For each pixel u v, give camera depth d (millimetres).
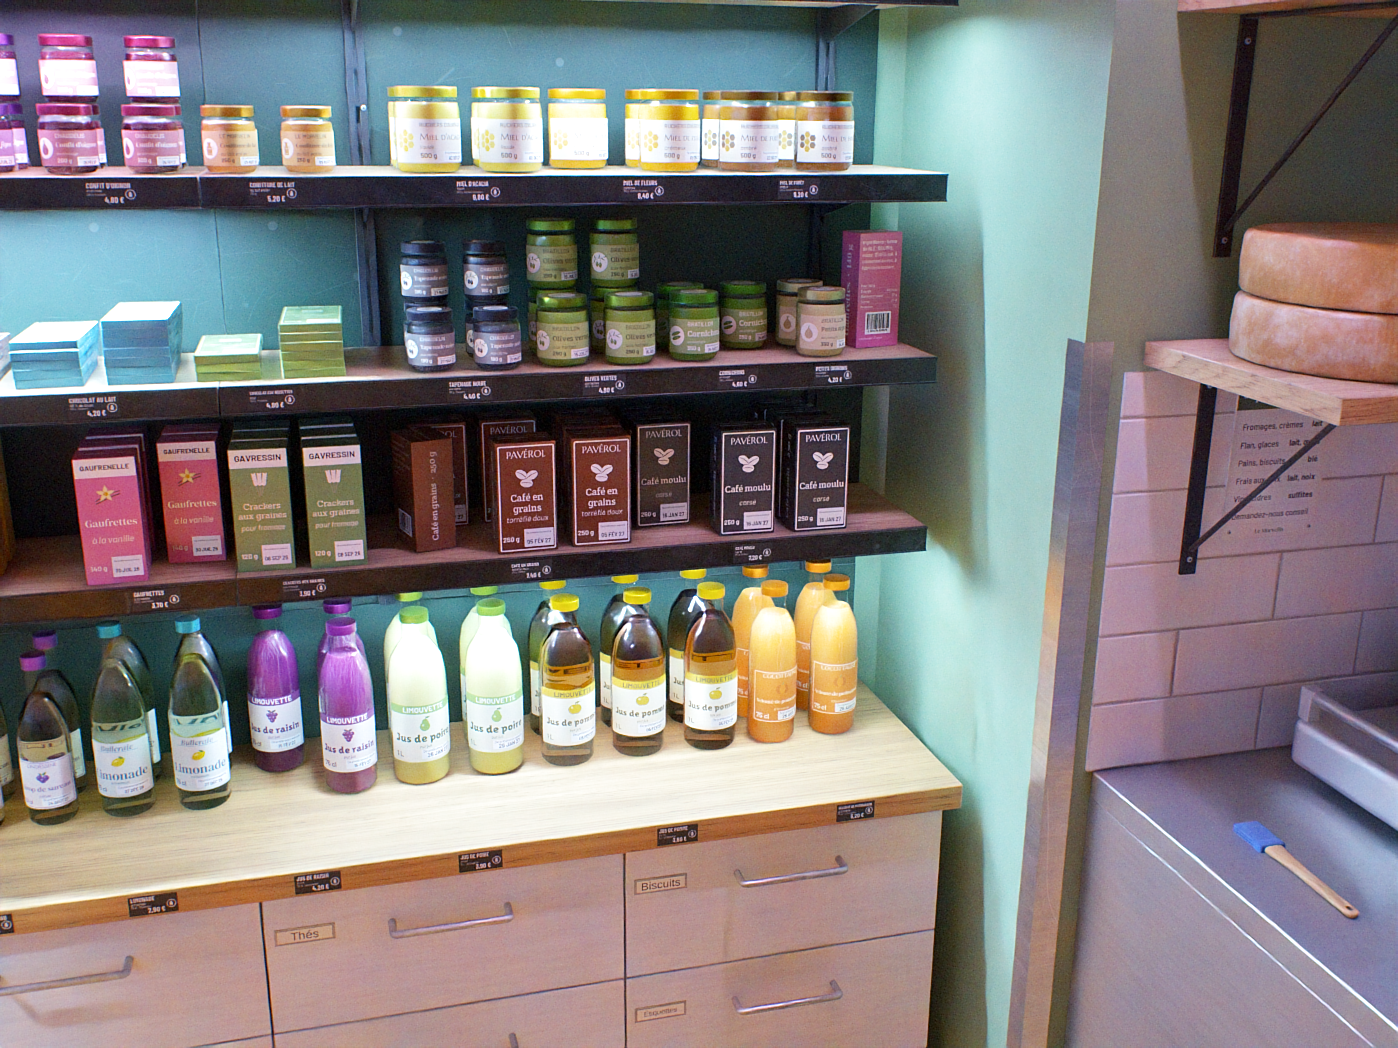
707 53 2090
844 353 2047
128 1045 1869
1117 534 1821
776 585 2172
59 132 1656
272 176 1713
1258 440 1834
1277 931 1562
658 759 2166
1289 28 1688
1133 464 1797
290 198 1727
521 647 2281
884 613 2427
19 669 2072
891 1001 2202
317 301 2039
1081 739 1908
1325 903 1611
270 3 1910
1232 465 1834
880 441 2361
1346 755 1811
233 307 2009
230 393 1775
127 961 1820
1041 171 1807
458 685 2270
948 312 2100
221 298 2001
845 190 1920
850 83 2163
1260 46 1684
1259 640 1936
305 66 1945
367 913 1909
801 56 2130
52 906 1765
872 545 2090
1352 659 1991
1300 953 1527
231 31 1907
